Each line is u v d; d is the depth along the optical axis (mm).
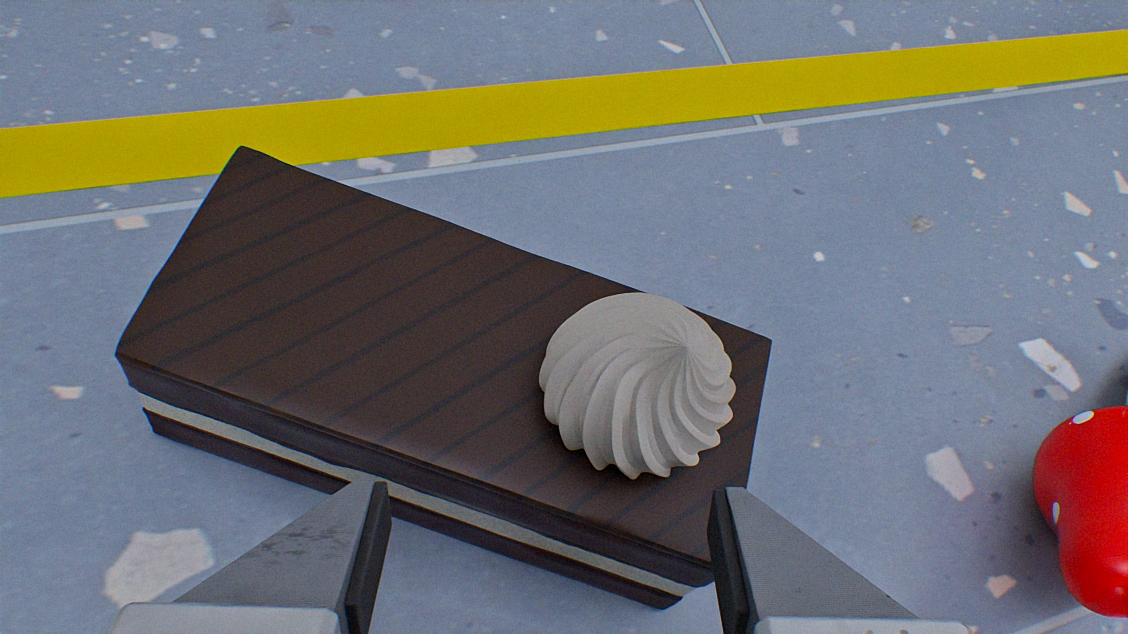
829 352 242
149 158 225
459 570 194
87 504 184
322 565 127
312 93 245
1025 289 269
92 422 192
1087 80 324
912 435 235
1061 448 213
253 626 114
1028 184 291
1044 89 316
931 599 215
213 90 239
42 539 179
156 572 180
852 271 257
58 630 172
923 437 236
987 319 260
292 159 234
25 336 197
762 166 269
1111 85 325
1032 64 321
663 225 250
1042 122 307
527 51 270
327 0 262
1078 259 280
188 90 237
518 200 243
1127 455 200
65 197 215
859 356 244
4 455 185
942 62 310
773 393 232
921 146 288
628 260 242
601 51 277
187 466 192
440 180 241
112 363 198
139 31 243
